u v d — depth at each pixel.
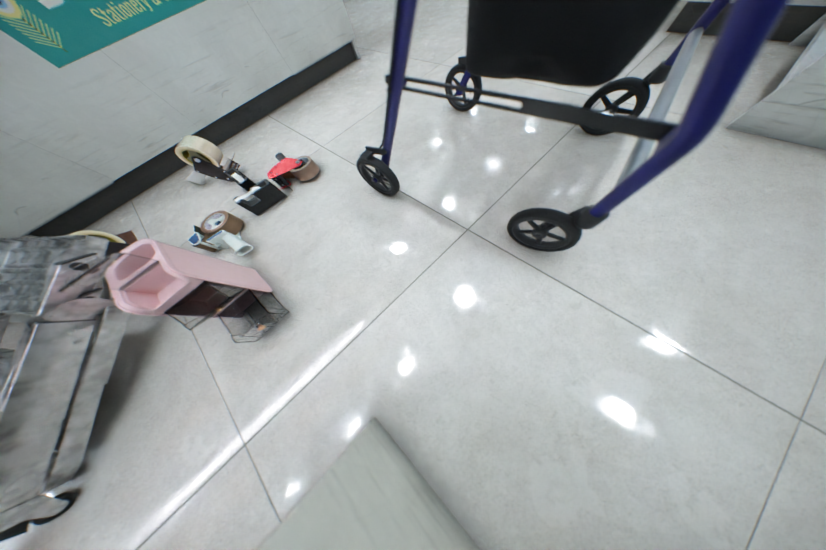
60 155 0.688
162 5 0.645
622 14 0.209
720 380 0.349
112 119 0.712
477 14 0.265
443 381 0.412
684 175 0.521
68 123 0.662
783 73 0.612
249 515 0.371
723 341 0.370
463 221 0.568
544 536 0.306
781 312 0.374
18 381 0.371
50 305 0.414
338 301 0.524
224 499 0.386
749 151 0.521
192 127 0.852
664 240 0.461
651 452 0.326
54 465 0.407
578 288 0.447
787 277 0.396
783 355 0.349
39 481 0.389
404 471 0.337
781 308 0.377
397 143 0.760
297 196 0.722
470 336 0.440
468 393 0.397
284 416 0.430
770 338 0.361
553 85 0.761
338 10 0.932
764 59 0.649
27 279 0.517
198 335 0.546
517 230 0.473
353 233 0.611
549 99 0.730
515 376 0.397
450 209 0.592
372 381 0.432
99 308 0.458
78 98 0.647
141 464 0.434
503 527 0.316
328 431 0.407
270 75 0.914
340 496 0.237
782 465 0.299
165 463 0.428
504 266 0.494
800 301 0.377
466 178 0.633
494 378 0.401
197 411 0.463
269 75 0.911
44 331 0.395
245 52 0.822
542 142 0.647
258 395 0.457
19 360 0.375
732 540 0.279
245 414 0.444
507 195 0.582
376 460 0.316
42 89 0.602
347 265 0.566
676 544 0.285
